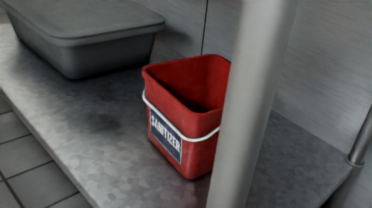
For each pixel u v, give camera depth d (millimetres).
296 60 930
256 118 261
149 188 645
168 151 700
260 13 216
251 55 232
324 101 910
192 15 1159
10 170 895
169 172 691
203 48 1174
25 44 1043
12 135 1007
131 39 975
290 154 817
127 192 627
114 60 973
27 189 854
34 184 871
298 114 983
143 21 990
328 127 927
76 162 667
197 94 830
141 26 950
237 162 285
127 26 925
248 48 231
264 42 225
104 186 629
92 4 1035
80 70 903
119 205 599
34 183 874
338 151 865
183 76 770
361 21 776
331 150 863
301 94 954
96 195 608
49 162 944
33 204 820
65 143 707
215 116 609
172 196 639
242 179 298
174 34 1259
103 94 888
